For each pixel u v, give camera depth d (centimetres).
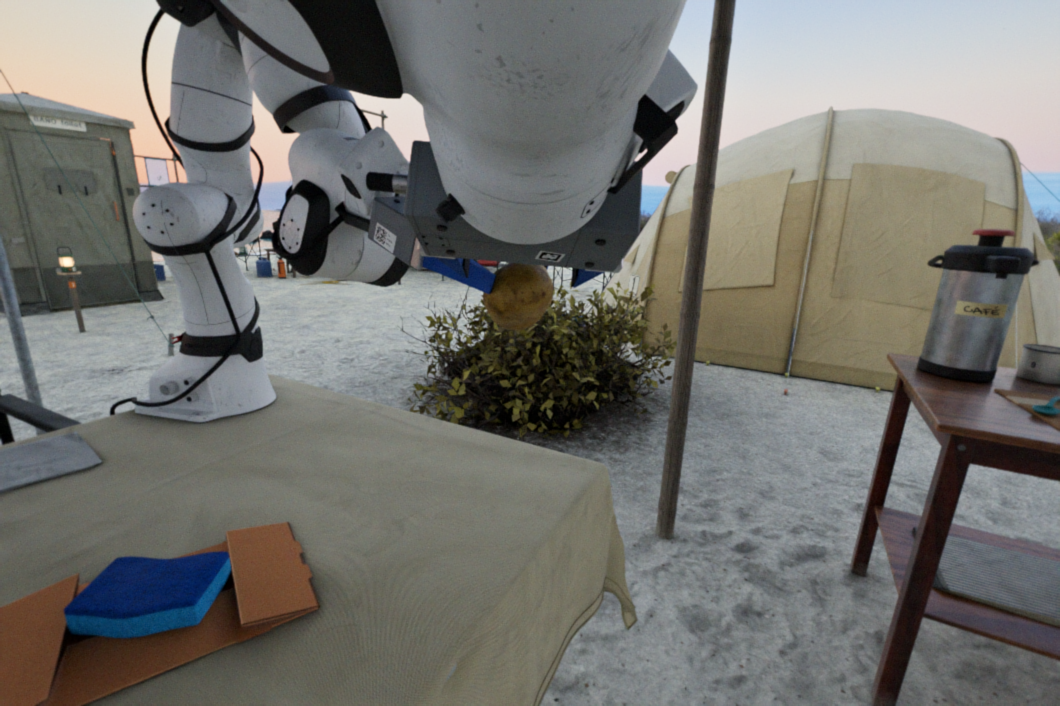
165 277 722.1
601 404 285.0
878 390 324.3
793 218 346.0
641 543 166.8
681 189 404.0
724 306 370.5
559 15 10.5
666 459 162.9
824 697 114.2
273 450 73.4
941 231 309.5
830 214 335.5
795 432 259.9
